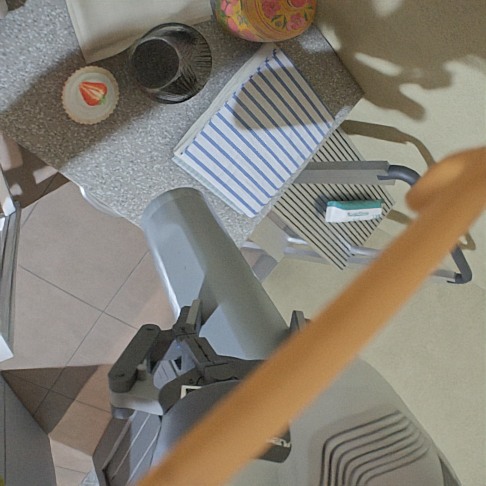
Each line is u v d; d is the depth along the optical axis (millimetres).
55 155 469
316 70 588
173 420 151
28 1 376
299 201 906
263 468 117
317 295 1501
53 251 1349
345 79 618
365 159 947
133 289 1568
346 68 611
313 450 95
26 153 1168
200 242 317
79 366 1589
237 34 469
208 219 338
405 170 591
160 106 508
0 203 1188
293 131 572
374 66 555
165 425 155
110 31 430
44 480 1330
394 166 600
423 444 102
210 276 299
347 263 1061
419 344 1152
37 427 1552
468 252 947
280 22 409
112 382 186
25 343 1429
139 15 437
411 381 1112
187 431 138
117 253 1474
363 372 100
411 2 377
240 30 447
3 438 1165
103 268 1471
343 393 93
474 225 783
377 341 1251
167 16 452
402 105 599
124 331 1626
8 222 1050
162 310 1672
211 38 497
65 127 461
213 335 280
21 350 1431
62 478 1797
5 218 1076
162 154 538
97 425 1761
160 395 186
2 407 1278
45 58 412
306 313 1494
